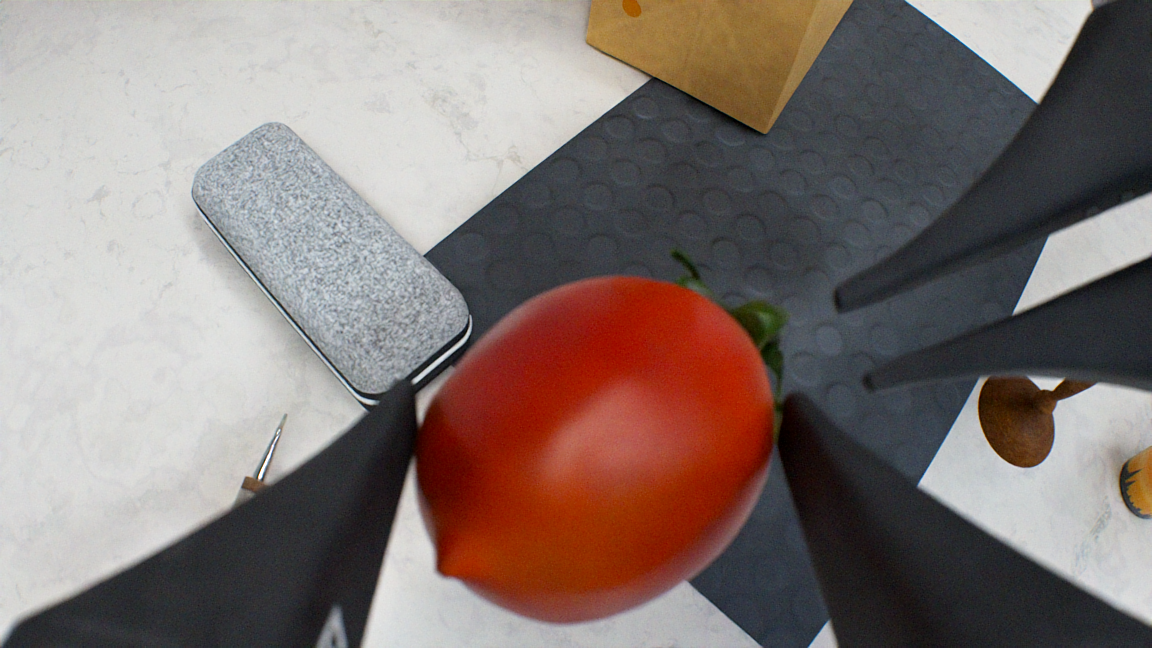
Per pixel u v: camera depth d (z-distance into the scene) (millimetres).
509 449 100
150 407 324
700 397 106
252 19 444
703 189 408
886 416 357
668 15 399
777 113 429
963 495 346
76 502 298
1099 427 372
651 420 102
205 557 71
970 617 64
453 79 432
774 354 152
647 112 430
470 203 393
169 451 316
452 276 367
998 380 373
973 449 358
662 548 103
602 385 102
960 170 443
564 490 98
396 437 109
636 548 101
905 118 457
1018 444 353
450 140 411
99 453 310
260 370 339
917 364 112
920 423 357
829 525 96
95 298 345
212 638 60
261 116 407
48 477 301
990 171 109
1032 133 105
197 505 307
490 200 395
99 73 414
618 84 444
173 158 388
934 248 112
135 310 345
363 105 417
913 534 79
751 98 410
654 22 409
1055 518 344
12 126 390
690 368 108
